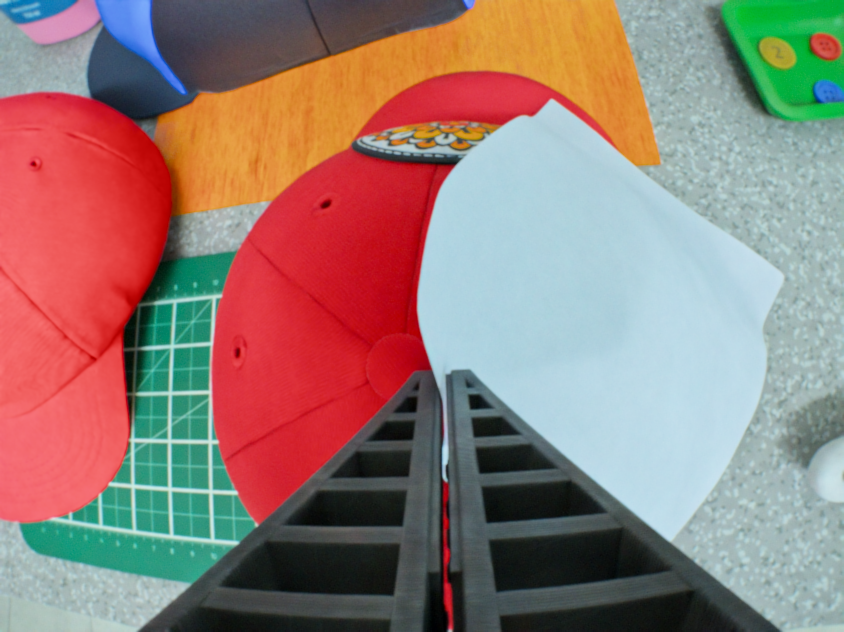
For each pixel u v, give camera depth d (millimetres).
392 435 81
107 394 251
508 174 125
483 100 241
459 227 108
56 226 203
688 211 245
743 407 184
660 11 283
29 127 204
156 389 271
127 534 253
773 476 212
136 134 264
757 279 235
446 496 121
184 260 287
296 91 307
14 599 1193
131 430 267
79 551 255
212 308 277
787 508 207
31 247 195
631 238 141
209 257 285
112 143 238
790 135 251
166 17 252
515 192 124
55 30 358
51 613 1165
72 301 214
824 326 224
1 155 191
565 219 131
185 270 285
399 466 70
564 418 120
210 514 249
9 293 191
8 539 267
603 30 285
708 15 278
